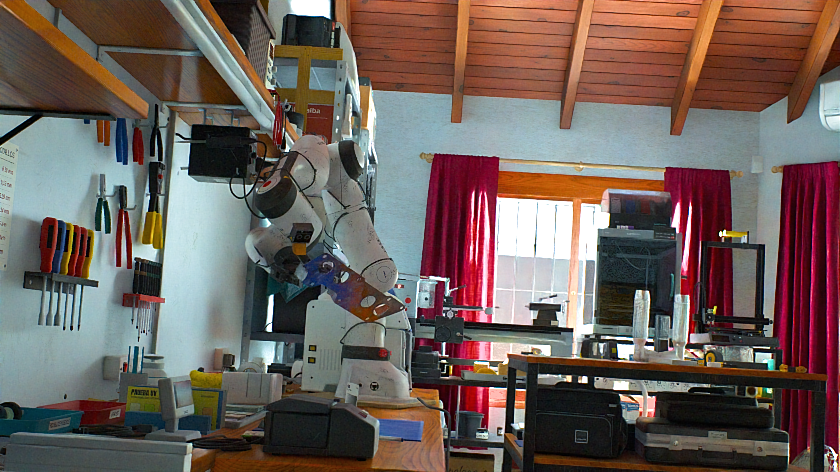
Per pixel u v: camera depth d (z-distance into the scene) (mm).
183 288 2977
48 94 1257
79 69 1121
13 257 1772
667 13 6340
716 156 6911
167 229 2716
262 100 2527
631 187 6887
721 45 6510
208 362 3369
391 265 2790
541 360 3906
